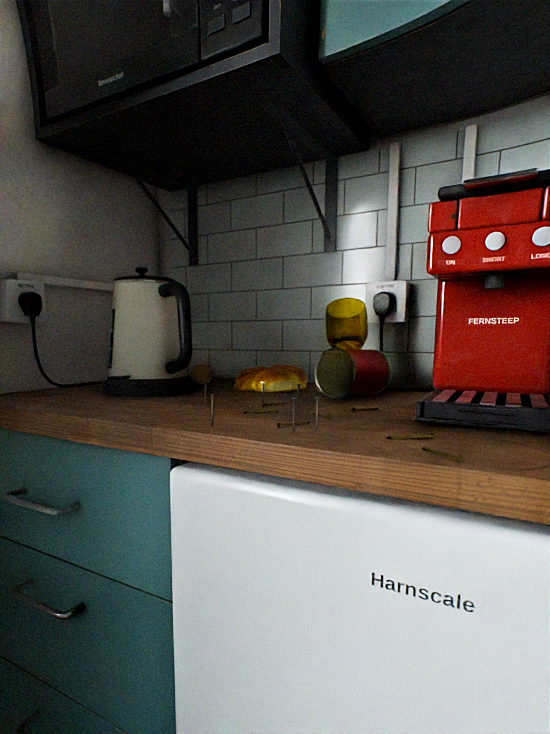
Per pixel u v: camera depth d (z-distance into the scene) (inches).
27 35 35.52
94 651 28.22
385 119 34.98
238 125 34.19
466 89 31.15
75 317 43.32
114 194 46.23
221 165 42.26
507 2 24.67
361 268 40.30
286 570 19.16
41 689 31.75
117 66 31.81
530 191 20.03
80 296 43.63
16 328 38.49
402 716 17.25
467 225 21.33
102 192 44.96
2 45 36.57
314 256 42.40
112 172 45.82
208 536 21.14
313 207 41.92
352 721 18.37
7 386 38.18
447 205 21.64
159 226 51.81
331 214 40.89
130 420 24.18
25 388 39.55
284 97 30.17
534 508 14.37
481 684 15.65
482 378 25.31
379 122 35.47
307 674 19.22
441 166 36.14
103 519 26.33
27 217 38.63
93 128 34.66
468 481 15.28
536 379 24.07
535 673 14.78
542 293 23.50
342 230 40.78
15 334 38.46
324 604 18.41
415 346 38.72
